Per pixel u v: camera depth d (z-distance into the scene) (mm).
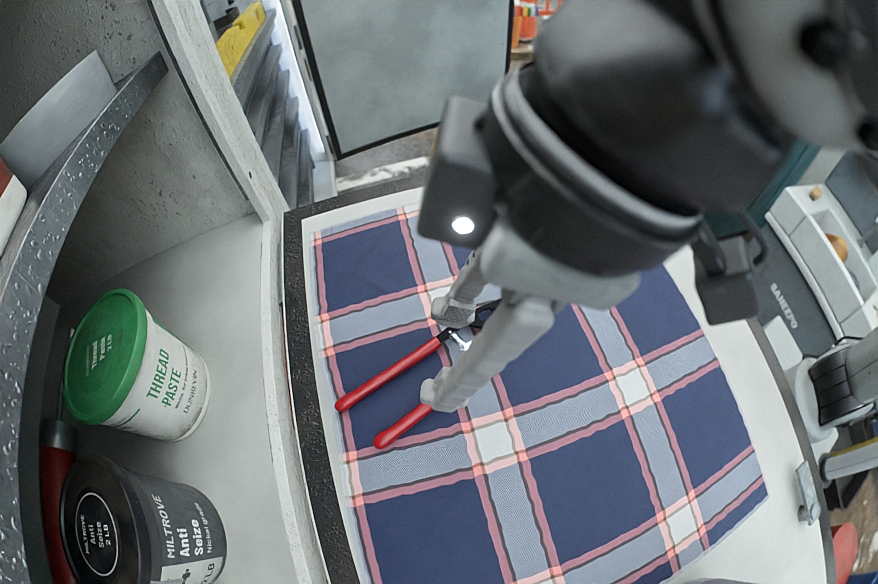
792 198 723
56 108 105
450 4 898
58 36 104
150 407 220
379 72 1032
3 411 55
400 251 377
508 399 299
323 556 240
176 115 261
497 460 275
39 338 308
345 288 357
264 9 688
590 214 67
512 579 228
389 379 302
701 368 301
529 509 255
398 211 405
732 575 199
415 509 258
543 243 85
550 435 283
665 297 341
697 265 110
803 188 740
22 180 108
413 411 286
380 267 368
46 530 158
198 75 225
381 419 294
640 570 220
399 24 903
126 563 125
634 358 311
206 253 390
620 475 262
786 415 266
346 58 934
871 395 264
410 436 287
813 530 196
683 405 285
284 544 240
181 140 287
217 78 269
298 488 281
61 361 320
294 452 303
